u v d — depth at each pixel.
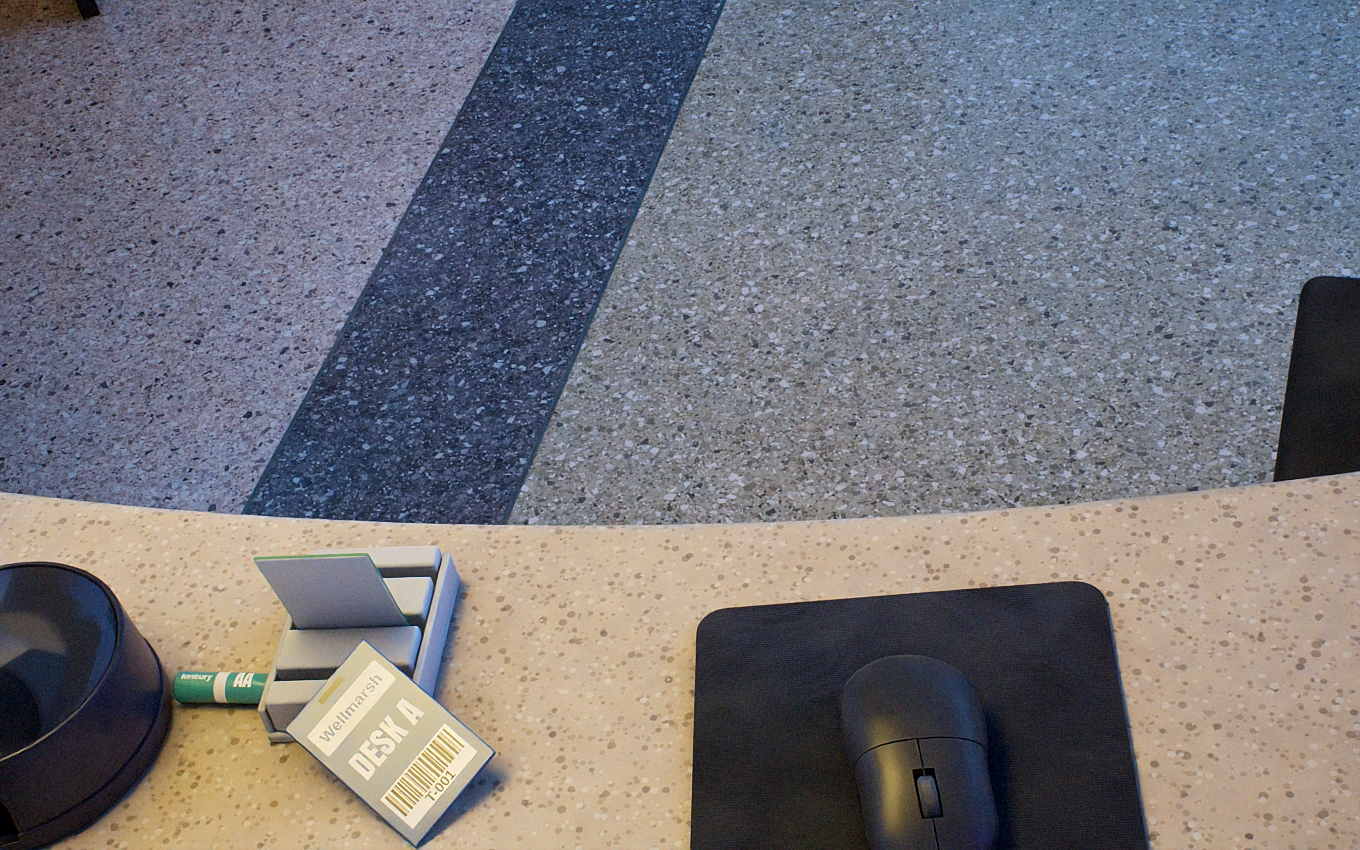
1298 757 0.895
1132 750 0.909
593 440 2.223
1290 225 2.293
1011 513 1.019
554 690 0.984
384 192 2.609
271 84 2.827
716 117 2.612
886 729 0.885
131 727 0.975
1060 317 2.246
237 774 0.979
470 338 2.378
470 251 2.495
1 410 2.416
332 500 2.220
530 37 2.812
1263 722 0.910
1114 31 2.605
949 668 0.916
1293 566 0.969
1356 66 2.474
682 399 2.247
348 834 0.943
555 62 2.759
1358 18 2.540
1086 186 2.398
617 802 0.932
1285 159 2.374
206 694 1.004
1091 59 2.571
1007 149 2.471
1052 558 0.994
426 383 2.333
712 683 0.967
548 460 2.212
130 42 2.958
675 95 2.661
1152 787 0.894
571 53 2.768
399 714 0.954
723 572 1.021
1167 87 2.506
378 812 0.939
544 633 1.011
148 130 2.791
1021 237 2.351
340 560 0.944
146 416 2.368
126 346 2.466
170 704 1.011
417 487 2.214
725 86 2.658
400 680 0.959
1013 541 1.006
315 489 2.237
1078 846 0.874
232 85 2.839
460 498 2.191
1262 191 2.341
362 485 2.230
